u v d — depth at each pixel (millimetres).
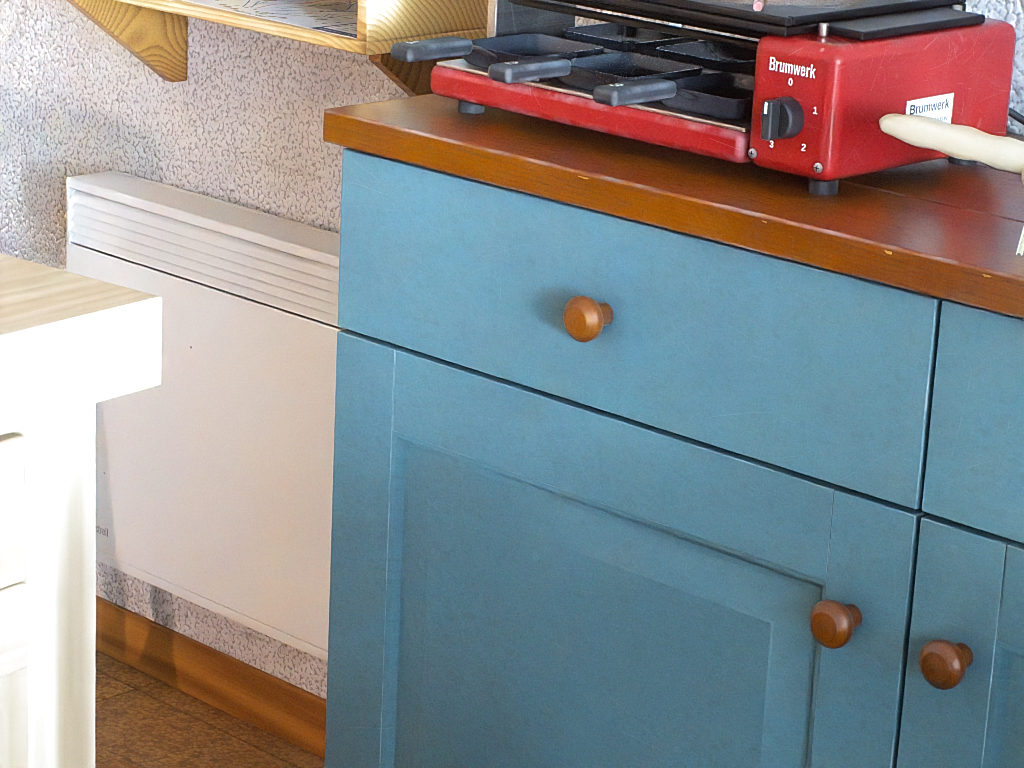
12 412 1343
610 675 2053
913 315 1791
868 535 1852
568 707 2092
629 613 2027
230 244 2776
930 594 1823
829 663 1897
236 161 2880
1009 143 1779
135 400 2930
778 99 1892
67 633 1446
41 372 1353
